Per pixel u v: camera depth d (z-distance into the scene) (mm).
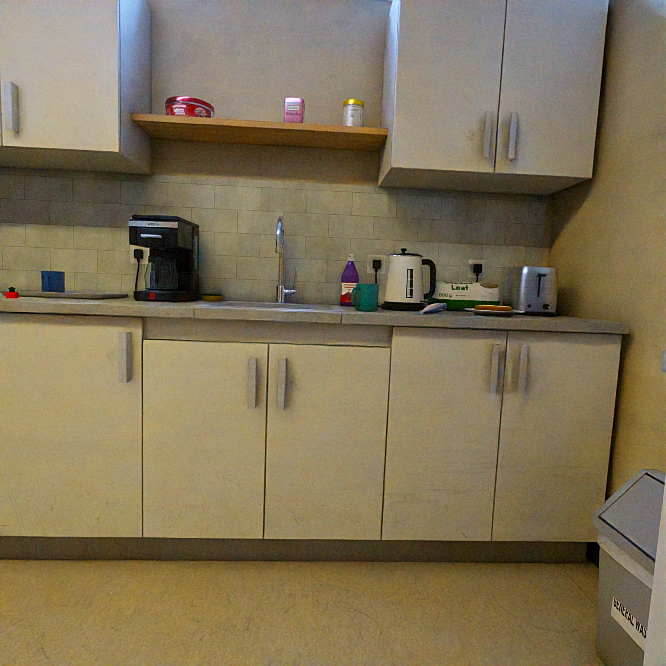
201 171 1921
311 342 1457
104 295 1658
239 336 1443
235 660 1156
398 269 1699
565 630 1306
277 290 1910
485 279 2021
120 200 1908
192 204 1925
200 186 1919
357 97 1922
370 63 1910
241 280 1968
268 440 1463
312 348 1439
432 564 1597
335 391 1457
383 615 1337
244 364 1433
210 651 1181
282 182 1934
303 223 1956
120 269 1937
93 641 1199
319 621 1303
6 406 1409
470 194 1979
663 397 1351
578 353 1484
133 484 1455
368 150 1934
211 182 1919
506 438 1502
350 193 1953
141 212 1918
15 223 1897
